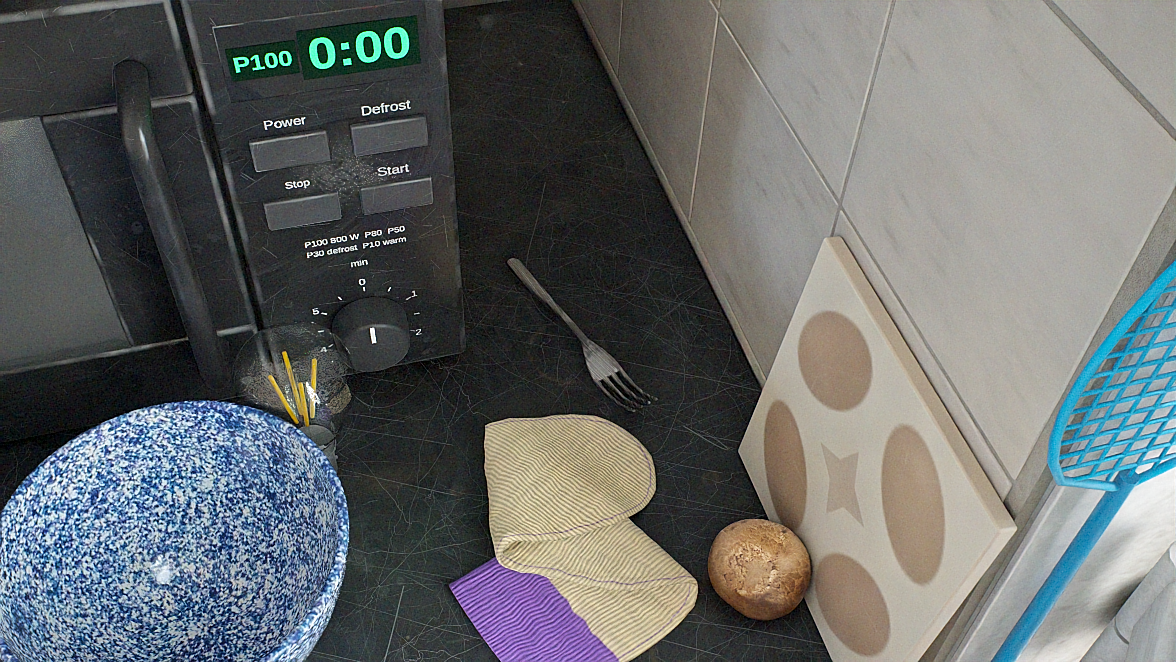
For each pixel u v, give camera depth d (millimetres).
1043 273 381
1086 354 369
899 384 473
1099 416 378
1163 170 319
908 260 468
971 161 410
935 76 422
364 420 640
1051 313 381
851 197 507
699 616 569
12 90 459
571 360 673
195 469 552
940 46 415
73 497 525
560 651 551
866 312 491
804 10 517
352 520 598
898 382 474
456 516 602
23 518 501
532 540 574
